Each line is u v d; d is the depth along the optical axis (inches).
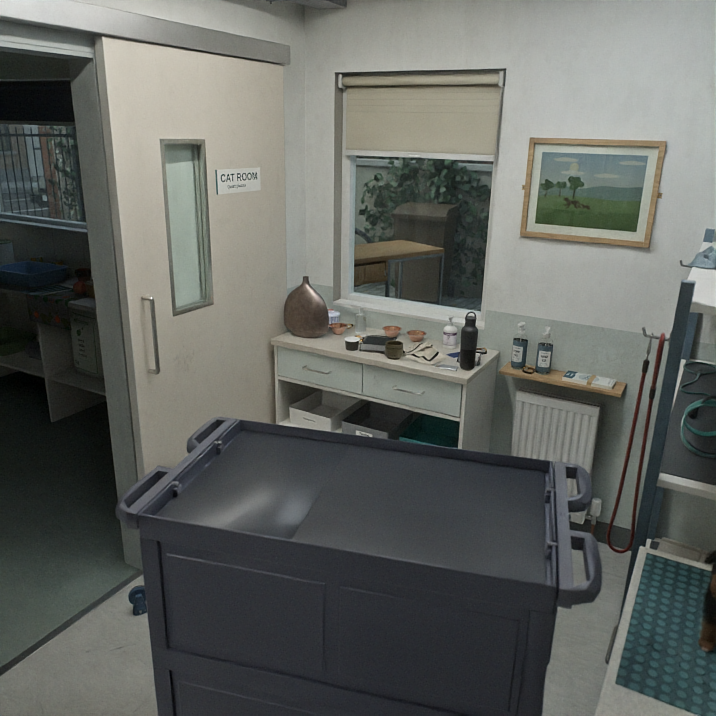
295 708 61.34
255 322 123.47
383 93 122.61
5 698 86.88
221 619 60.06
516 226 115.02
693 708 49.43
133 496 62.10
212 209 107.86
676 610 59.66
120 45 86.96
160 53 92.95
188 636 61.78
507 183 113.74
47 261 180.51
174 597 60.67
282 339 126.52
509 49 107.62
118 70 87.38
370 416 136.74
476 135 116.20
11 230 184.49
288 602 57.47
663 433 66.92
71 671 91.42
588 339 114.31
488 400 123.05
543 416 117.84
